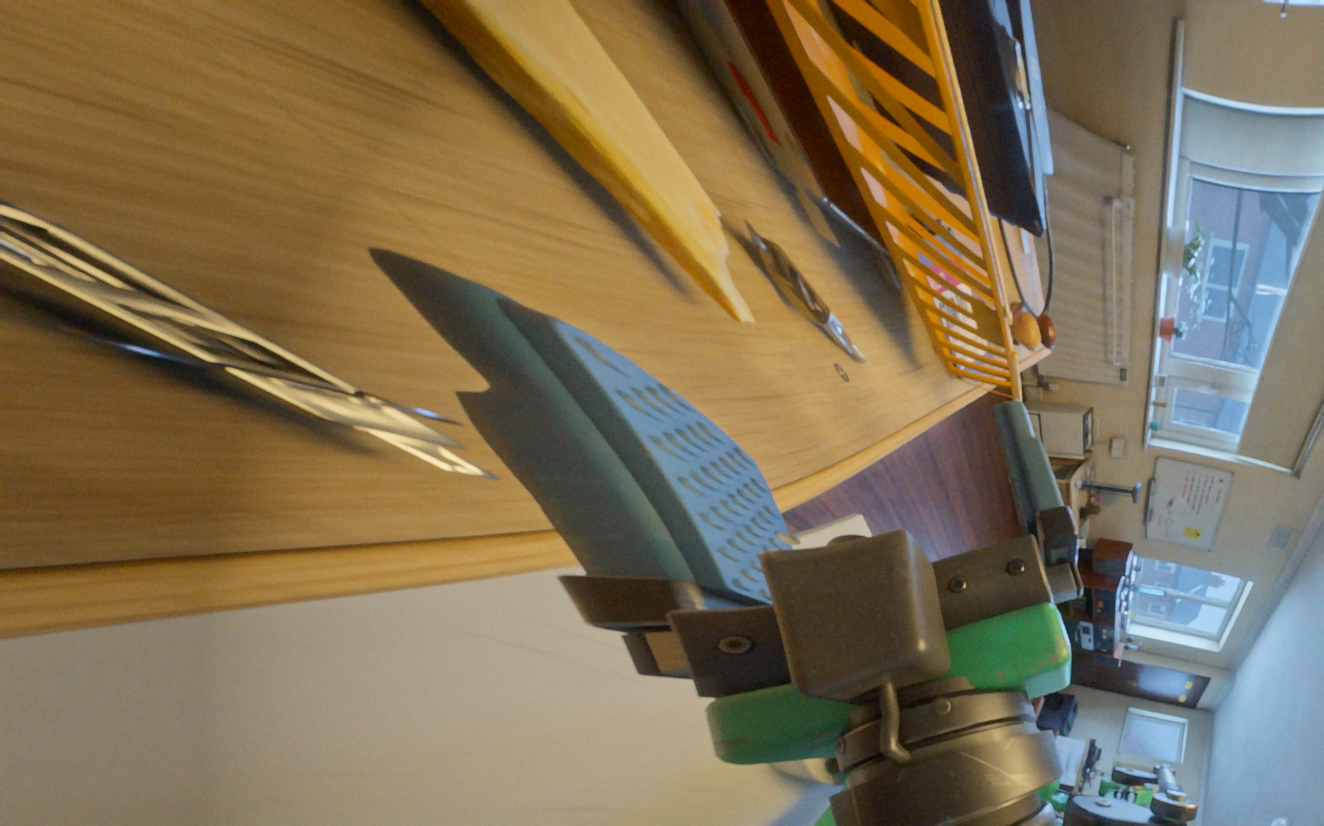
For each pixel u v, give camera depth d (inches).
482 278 6.87
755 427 8.54
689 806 10.51
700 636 2.28
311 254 6.34
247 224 6.21
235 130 6.27
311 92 6.53
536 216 7.22
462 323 2.72
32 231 5.66
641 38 8.39
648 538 2.59
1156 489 95.60
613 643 8.91
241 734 7.60
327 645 7.66
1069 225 53.20
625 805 9.73
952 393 13.97
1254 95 48.29
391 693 7.94
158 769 7.48
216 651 7.40
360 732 7.93
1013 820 2.68
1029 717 3.19
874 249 10.63
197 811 7.67
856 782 2.19
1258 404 70.78
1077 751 156.83
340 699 7.80
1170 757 192.87
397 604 7.81
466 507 6.67
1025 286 18.22
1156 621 164.32
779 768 11.95
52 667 7.11
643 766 9.68
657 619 2.46
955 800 2.13
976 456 63.50
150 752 7.43
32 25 5.95
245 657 7.47
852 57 7.58
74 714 7.21
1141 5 47.47
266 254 6.23
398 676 7.93
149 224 6.01
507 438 2.61
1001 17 10.34
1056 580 3.79
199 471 6.04
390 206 6.63
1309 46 47.10
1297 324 59.74
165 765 7.49
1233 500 93.90
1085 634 139.87
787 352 9.08
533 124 7.39
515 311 2.81
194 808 7.65
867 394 10.64
